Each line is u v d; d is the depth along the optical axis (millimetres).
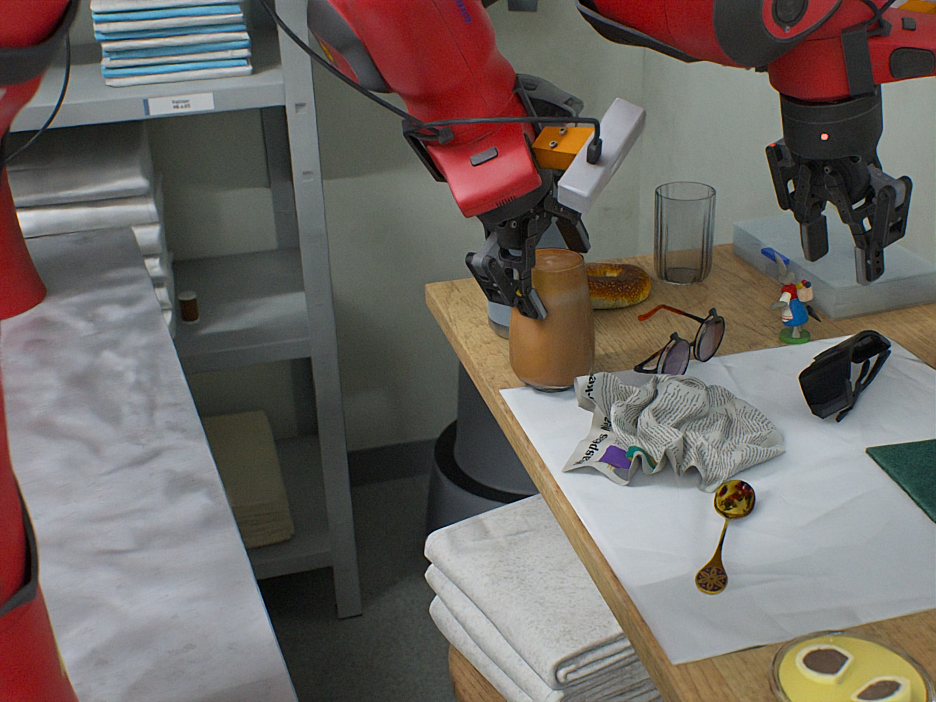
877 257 968
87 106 1561
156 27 1598
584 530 907
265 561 1923
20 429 1116
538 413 1070
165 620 855
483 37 856
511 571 1165
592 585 1140
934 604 813
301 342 1779
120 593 885
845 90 876
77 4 560
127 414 1135
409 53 837
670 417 1018
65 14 580
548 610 1109
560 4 2084
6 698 638
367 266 2193
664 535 895
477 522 1243
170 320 1761
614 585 845
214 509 983
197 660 815
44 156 1726
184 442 1084
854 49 849
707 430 1026
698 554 872
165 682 796
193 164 2033
